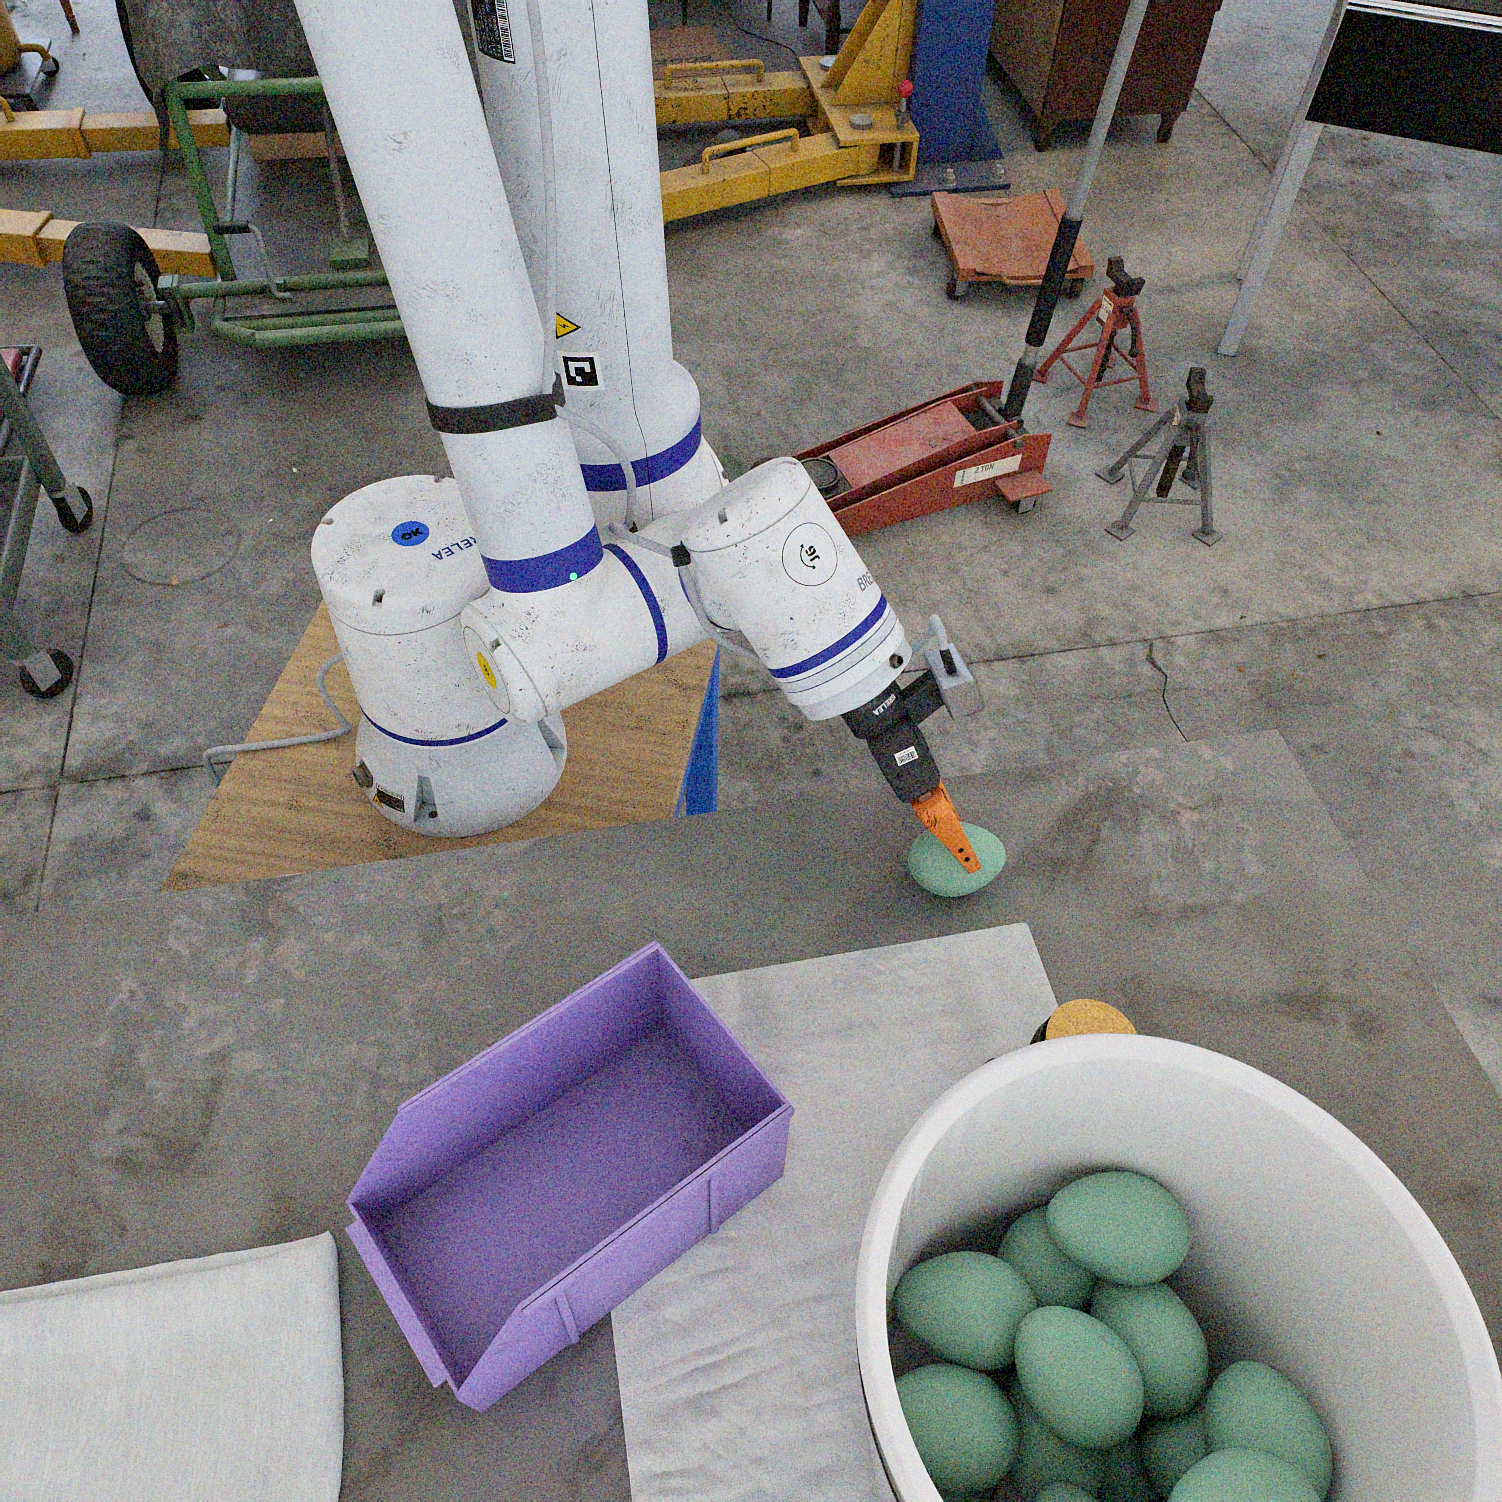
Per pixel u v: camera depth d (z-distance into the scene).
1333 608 2.427
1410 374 2.923
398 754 1.108
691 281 3.075
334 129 2.970
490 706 1.077
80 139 3.199
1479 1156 0.879
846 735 2.187
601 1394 0.766
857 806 1.050
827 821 1.039
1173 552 2.513
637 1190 0.838
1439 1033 0.937
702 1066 0.874
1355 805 2.128
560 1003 0.795
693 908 0.983
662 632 0.935
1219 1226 0.706
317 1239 0.804
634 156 0.861
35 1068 0.884
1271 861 1.029
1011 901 0.997
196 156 2.473
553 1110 0.871
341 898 0.978
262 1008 0.918
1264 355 2.954
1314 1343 0.664
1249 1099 0.629
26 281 2.969
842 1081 0.896
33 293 2.940
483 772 1.125
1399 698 2.285
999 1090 0.625
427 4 0.700
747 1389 0.770
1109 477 2.646
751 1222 0.832
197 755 2.112
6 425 2.504
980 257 3.020
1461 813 2.125
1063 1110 0.672
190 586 2.361
